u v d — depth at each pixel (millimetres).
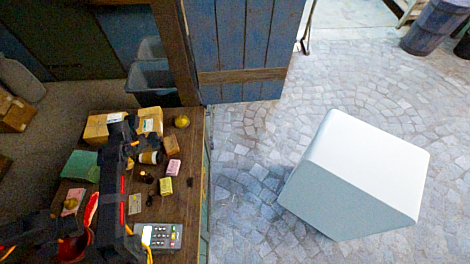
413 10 2940
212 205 1774
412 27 2638
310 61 2712
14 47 2201
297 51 2760
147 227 779
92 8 1878
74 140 2147
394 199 923
